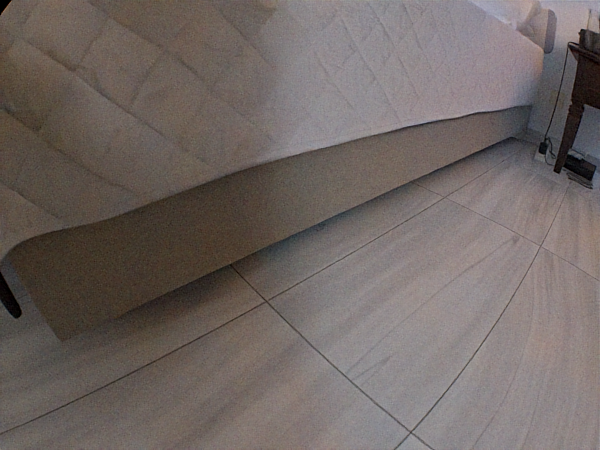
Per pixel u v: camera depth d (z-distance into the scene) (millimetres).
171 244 386
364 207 778
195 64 278
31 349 366
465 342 448
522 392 364
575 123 978
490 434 319
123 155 260
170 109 280
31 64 159
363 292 538
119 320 450
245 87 329
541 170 1134
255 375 398
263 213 473
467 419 341
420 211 776
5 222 212
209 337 444
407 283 559
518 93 1030
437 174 982
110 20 200
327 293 533
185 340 435
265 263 590
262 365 412
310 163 491
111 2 192
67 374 350
